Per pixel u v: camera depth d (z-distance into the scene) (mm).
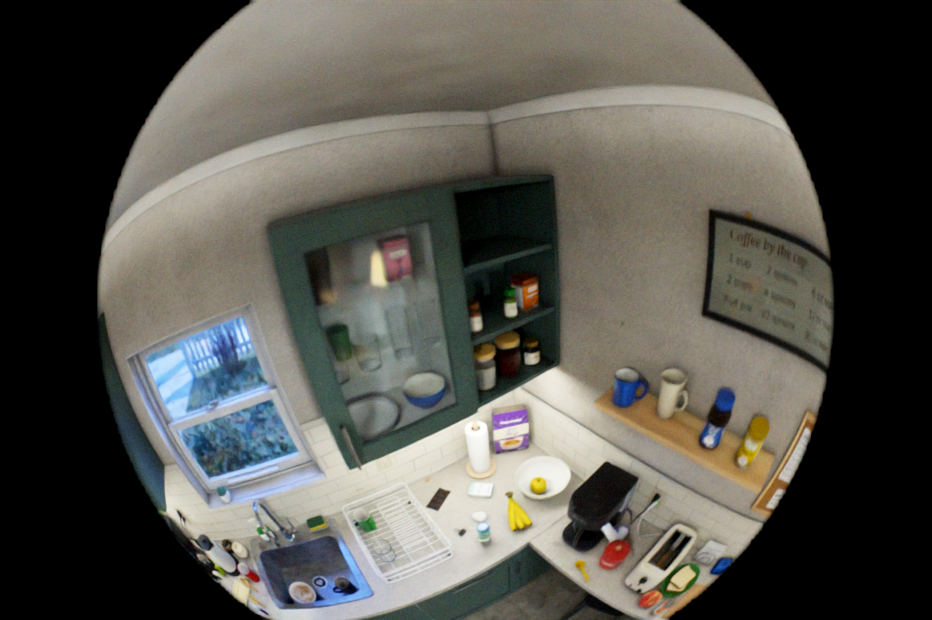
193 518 846
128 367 646
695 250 734
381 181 1099
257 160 842
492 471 1515
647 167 780
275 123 673
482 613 1366
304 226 707
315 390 819
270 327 1013
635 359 1019
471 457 1485
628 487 977
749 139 456
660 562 694
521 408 1610
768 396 572
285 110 592
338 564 1166
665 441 784
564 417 1412
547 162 1092
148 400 765
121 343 613
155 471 628
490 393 1220
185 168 644
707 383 781
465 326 1027
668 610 482
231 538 991
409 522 1254
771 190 456
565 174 1045
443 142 1176
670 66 422
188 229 760
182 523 778
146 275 679
